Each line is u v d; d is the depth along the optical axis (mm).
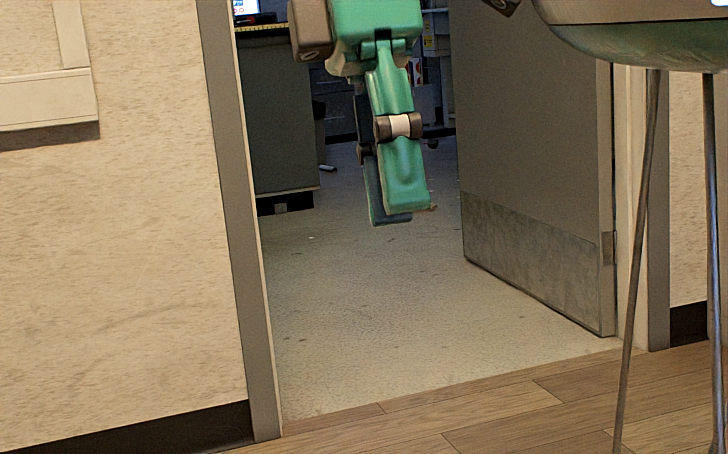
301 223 4037
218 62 1737
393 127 491
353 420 2008
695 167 2165
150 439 1869
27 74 1607
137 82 1709
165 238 1791
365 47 503
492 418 1954
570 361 2222
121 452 1855
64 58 1630
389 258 3319
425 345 2419
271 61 4058
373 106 500
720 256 2185
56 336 1763
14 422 1774
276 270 3299
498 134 2765
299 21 514
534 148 2543
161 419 1868
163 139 1747
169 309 1825
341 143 6529
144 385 1842
